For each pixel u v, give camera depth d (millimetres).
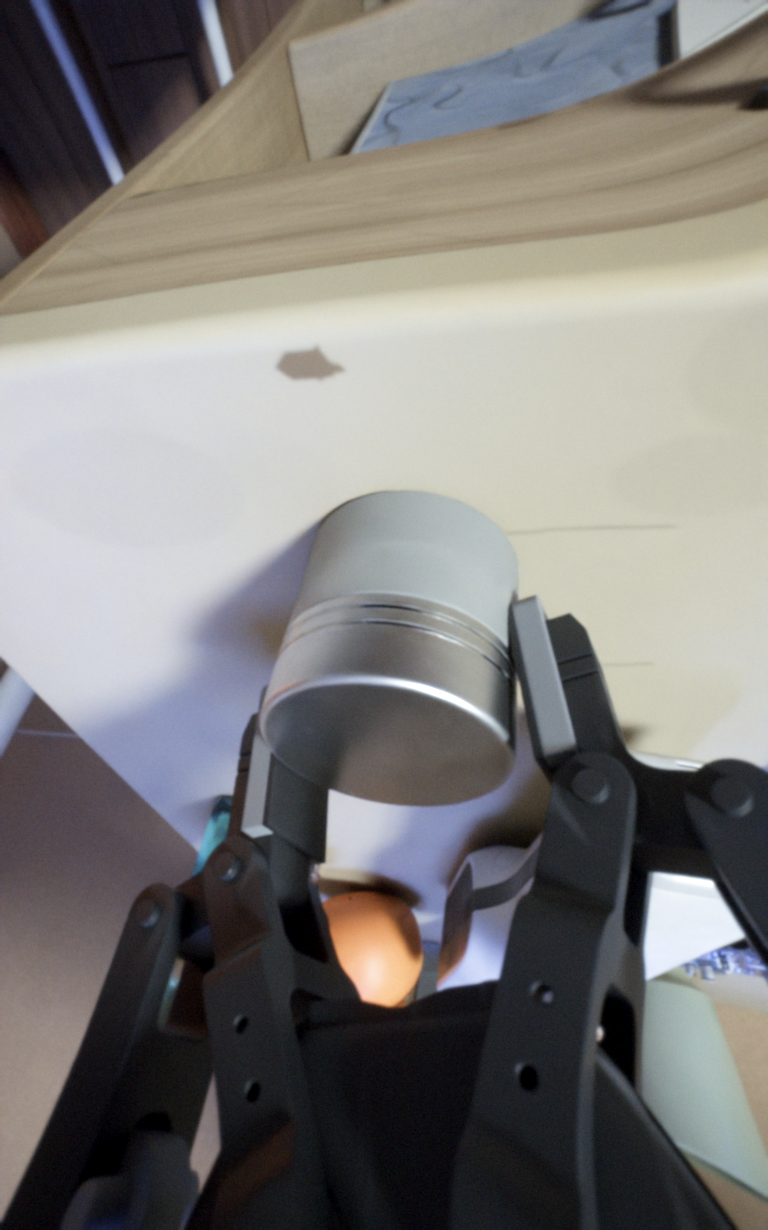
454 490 132
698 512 125
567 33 389
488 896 229
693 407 109
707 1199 71
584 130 188
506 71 373
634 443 116
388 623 110
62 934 590
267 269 165
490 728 108
